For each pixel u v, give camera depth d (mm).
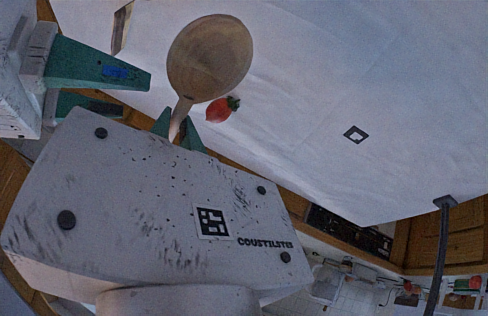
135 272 51
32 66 51
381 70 266
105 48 511
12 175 822
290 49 317
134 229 61
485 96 173
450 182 351
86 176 61
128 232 59
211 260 72
